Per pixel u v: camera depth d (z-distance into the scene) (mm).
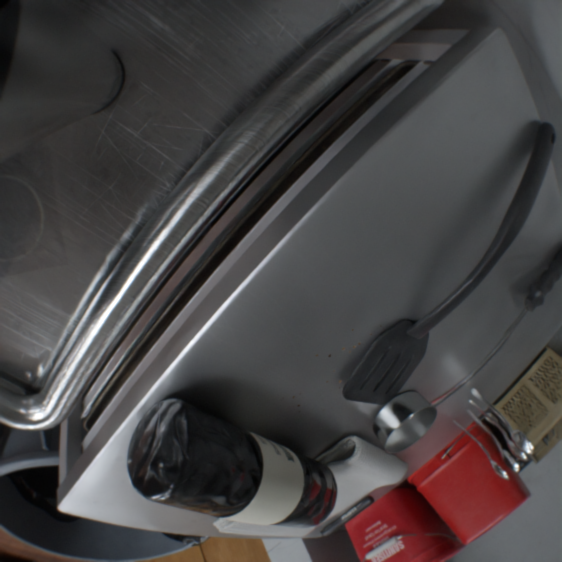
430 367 392
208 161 230
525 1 271
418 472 732
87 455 306
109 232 259
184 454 222
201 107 233
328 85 219
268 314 265
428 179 249
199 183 232
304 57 214
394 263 282
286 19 211
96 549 706
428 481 705
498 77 215
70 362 267
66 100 67
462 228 290
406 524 684
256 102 223
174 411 252
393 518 711
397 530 685
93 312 258
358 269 272
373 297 295
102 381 428
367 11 199
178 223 239
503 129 245
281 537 559
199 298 337
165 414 256
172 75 211
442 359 393
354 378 327
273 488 275
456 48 213
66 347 272
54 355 295
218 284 268
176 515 392
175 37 195
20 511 592
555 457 1048
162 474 222
